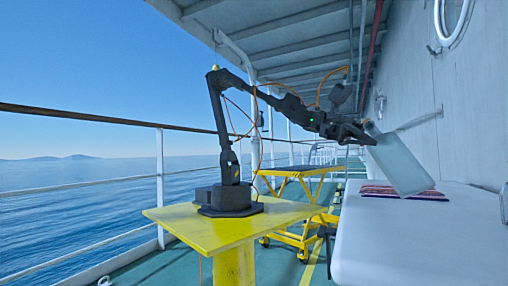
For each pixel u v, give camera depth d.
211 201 0.676
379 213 0.560
